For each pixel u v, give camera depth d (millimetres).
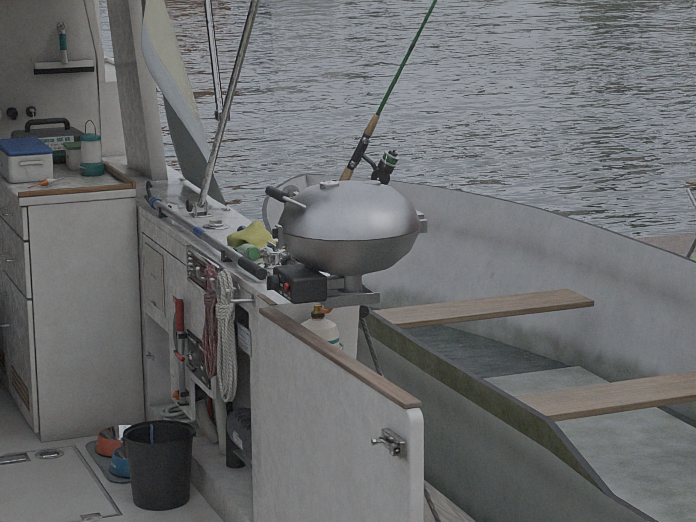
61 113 6279
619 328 7503
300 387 3797
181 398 4965
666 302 7224
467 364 7813
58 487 5012
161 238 5109
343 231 3677
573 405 5984
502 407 5262
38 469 5171
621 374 7456
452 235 8625
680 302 7125
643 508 5900
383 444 3334
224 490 4703
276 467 4010
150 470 4771
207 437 5162
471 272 8465
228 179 12919
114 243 5369
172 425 4942
